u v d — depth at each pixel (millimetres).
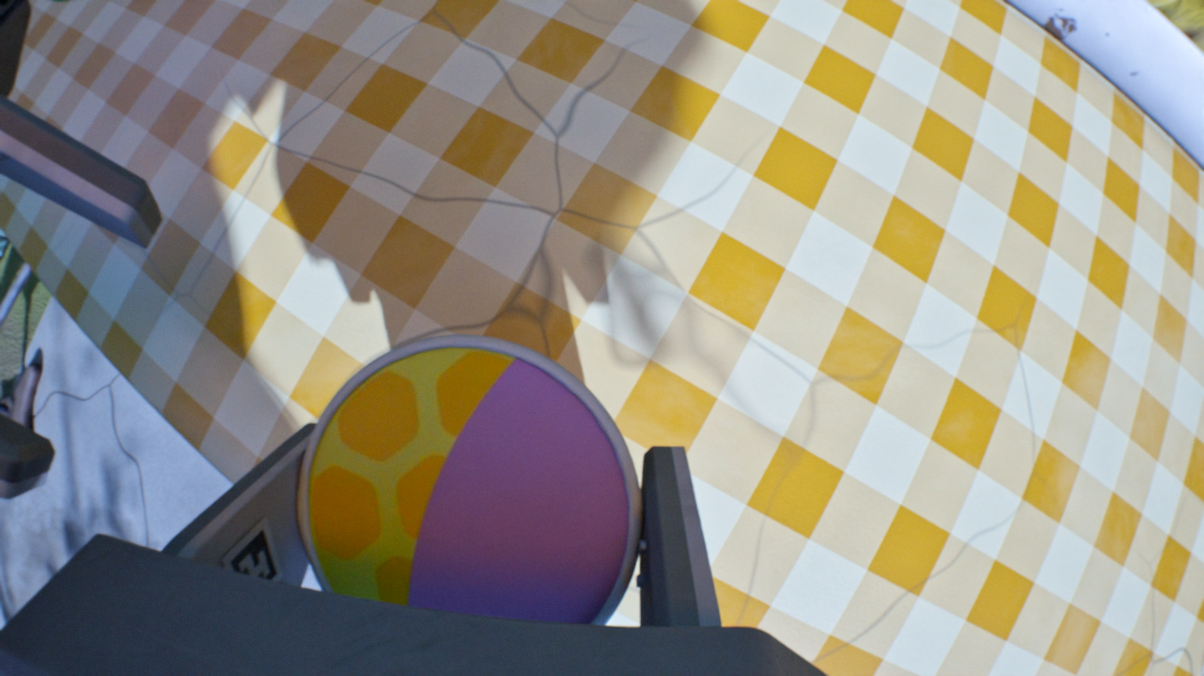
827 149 181
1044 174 182
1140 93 181
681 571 74
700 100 184
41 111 190
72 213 179
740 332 170
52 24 202
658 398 166
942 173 180
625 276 173
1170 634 147
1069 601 152
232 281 173
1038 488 160
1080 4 168
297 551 98
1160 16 144
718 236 175
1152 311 172
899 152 181
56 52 197
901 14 194
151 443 890
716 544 159
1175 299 173
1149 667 145
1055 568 155
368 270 173
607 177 179
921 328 170
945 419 165
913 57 190
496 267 173
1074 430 164
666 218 176
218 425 164
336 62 188
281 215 177
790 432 165
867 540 159
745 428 165
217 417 165
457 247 174
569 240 175
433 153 180
